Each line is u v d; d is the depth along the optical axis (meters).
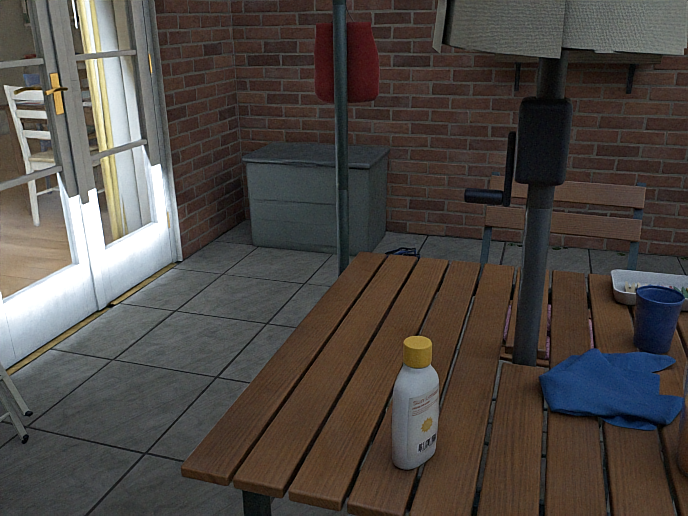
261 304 2.948
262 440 0.832
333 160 3.352
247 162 3.501
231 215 3.994
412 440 0.753
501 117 3.471
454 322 1.142
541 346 1.055
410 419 0.742
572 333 1.096
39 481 1.831
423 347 0.724
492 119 3.489
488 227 1.822
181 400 2.213
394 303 1.224
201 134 3.549
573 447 0.808
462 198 3.693
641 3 0.696
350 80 2.249
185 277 3.266
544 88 0.864
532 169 0.891
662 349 1.020
